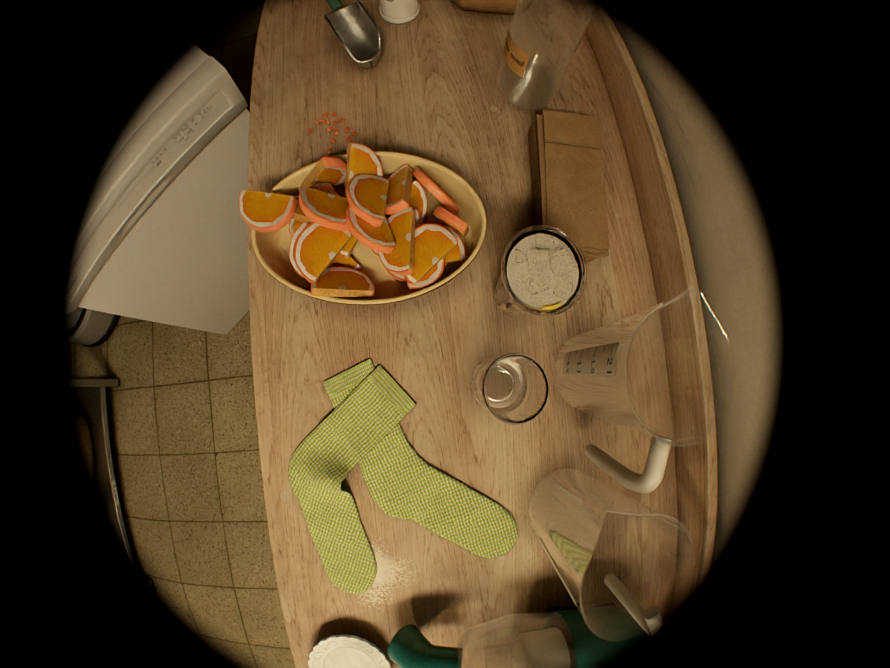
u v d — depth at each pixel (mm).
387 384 447
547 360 455
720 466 380
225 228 863
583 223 421
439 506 434
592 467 442
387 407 442
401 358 455
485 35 502
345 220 379
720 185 338
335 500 435
